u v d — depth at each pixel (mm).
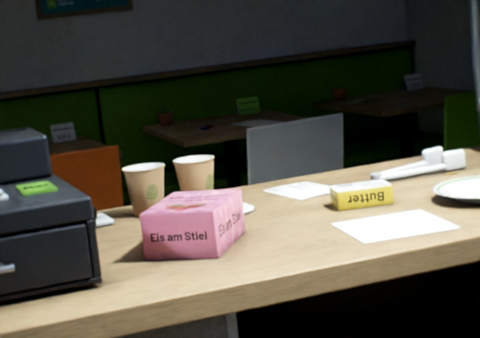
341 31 5678
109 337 1459
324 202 2007
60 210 1537
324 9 5629
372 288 2348
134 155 5296
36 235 1525
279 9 5541
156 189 2032
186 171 2055
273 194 2133
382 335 2371
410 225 1751
